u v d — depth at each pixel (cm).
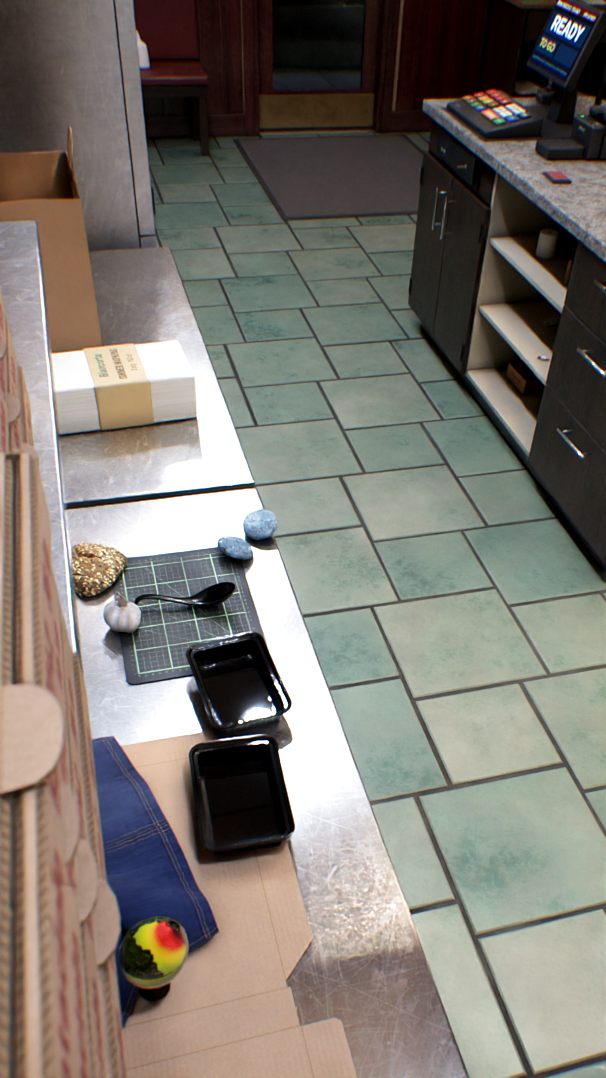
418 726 246.4
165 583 147.1
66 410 174.5
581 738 246.1
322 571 292.4
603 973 197.3
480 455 347.8
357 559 297.8
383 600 283.5
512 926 204.8
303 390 377.6
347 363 397.1
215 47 593.8
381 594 285.6
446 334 380.8
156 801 115.3
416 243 397.7
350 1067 93.3
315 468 335.7
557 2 331.3
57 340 200.0
